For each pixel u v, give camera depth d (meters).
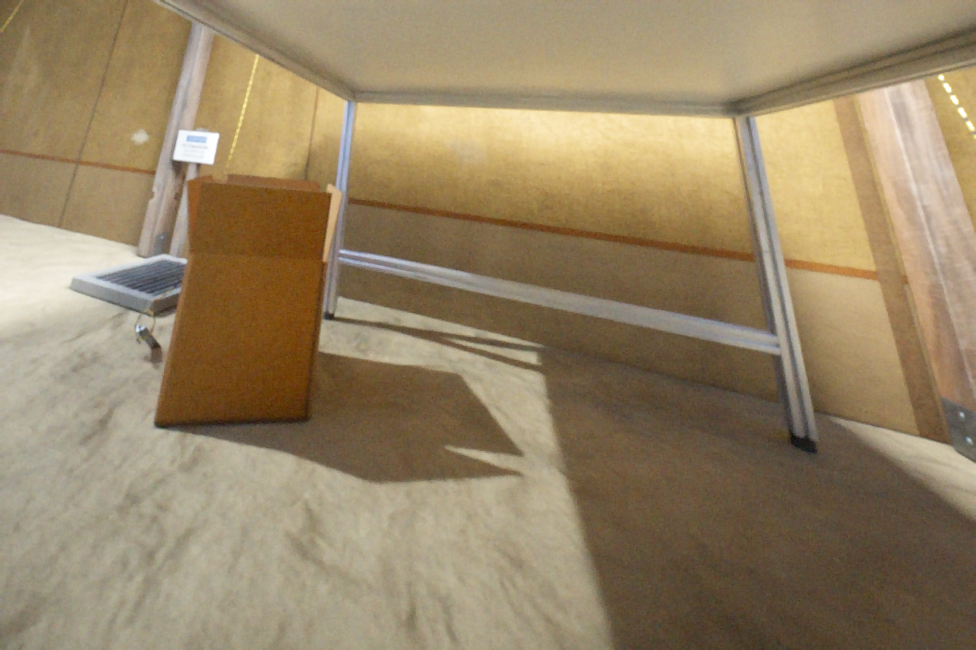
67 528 0.504
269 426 0.733
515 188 1.374
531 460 0.713
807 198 1.116
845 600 0.517
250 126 1.841
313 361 0.782
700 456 0.772
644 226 1.221
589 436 0.797
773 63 0.726
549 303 1.056
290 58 1.000
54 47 2.571
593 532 0.579
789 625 0.480
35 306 1.131
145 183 1.961
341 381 0.910
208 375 0.735
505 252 1.326
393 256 1.451
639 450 0.770
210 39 2.044
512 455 0.721
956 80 1.081
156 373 0.861
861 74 0.696
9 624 0.401
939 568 0.579
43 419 0.695
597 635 0.447
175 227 1.668
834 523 0.644
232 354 0.752
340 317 1.276
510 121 1.447
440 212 1.443
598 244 1.250
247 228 0.806
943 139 0.980
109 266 1.548
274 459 0.655
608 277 1.215
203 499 0.566
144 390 0.799
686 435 0.833
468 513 0.588
